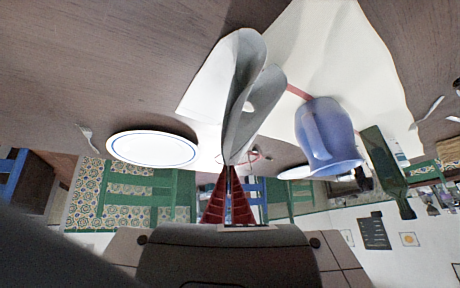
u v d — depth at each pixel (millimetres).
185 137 416
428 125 448
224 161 200
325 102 284
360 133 445
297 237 61
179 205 2180
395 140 511
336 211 4094
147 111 308
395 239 2885
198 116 333
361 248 3381
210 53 207
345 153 243
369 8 155
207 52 206
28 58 175
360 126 423
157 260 54
